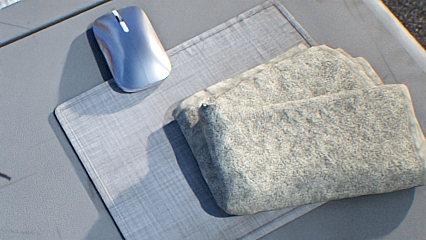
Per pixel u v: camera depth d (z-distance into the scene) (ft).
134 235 1.566
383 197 1.519
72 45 1.878
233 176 1.481
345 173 1.465
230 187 1.483
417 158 1.471
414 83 1.643
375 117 1.499
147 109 1.725
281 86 1.603
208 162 1.575
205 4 1.868
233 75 1.731
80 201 1.642
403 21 4.429
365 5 1.777
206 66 1.758
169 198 1.596
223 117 1.516
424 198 1.502
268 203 1.471
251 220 1.536
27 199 1.669
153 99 1.737
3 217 1.656
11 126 1.781
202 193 1.588
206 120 1.540
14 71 1.868
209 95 1.657
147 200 1.603
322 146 1.485
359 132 1.489
